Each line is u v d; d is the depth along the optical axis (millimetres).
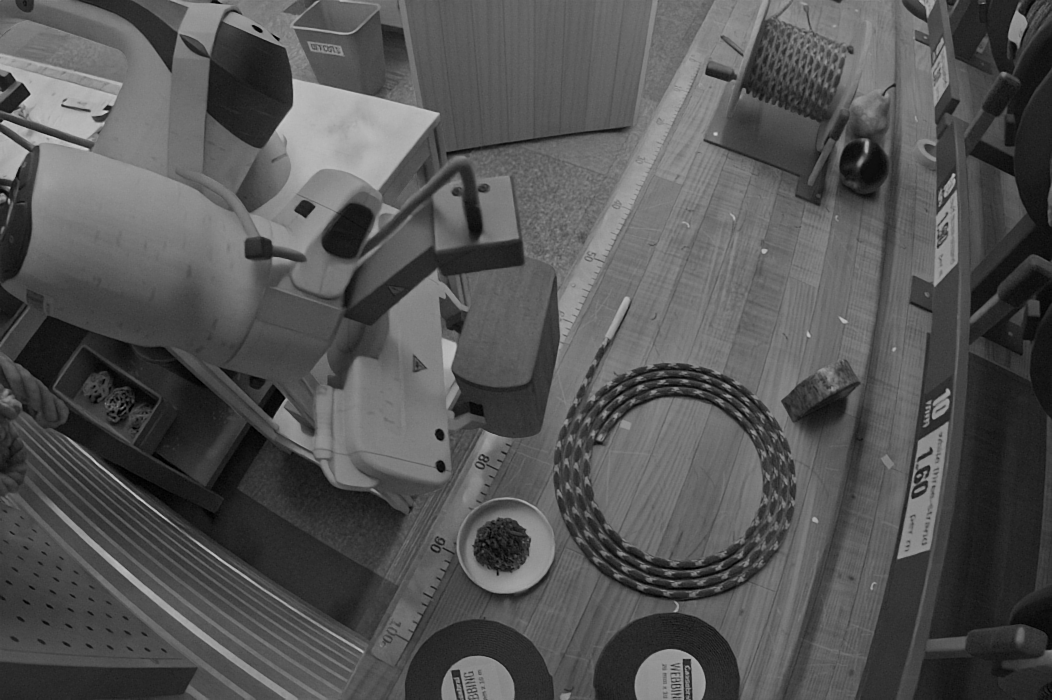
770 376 664
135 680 338
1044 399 381
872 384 657
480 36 1663
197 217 253
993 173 853
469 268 282
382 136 822
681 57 2408
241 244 272
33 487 688
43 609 313
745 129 866
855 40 729
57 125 934
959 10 580
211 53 261
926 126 904
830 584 545
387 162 795
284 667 676
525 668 494
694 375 657
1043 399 382
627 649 500
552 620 537
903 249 761
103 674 302
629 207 787
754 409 636
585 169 2050
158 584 681
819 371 596
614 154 2089
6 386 250
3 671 219
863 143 762
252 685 535
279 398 1621
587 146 2109
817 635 520
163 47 256
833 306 712
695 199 798
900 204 804
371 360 344
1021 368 664
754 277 733
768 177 823
